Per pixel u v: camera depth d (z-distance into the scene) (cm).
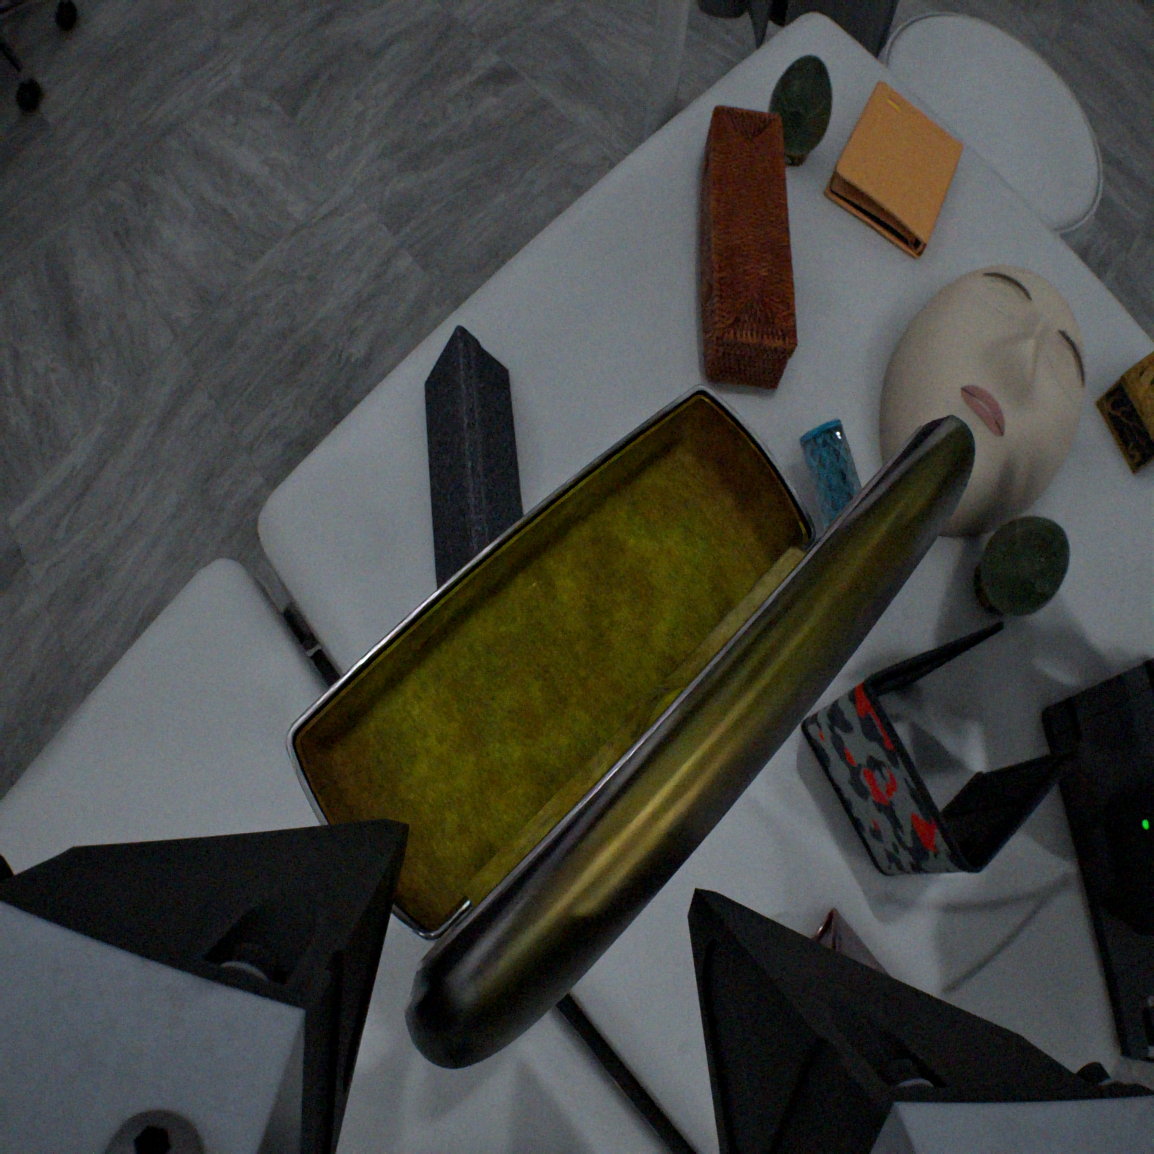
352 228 129.1
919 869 37.7
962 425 13.8
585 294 53.2
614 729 18.0
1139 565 49.6
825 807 43.9
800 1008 7.6
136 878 6.3
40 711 102.1
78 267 125.2
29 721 101.5
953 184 58.8
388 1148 37.3
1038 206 77.6
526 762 17.3
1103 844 42.6
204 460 115.1
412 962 40.3
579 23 147.1
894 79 62.4
